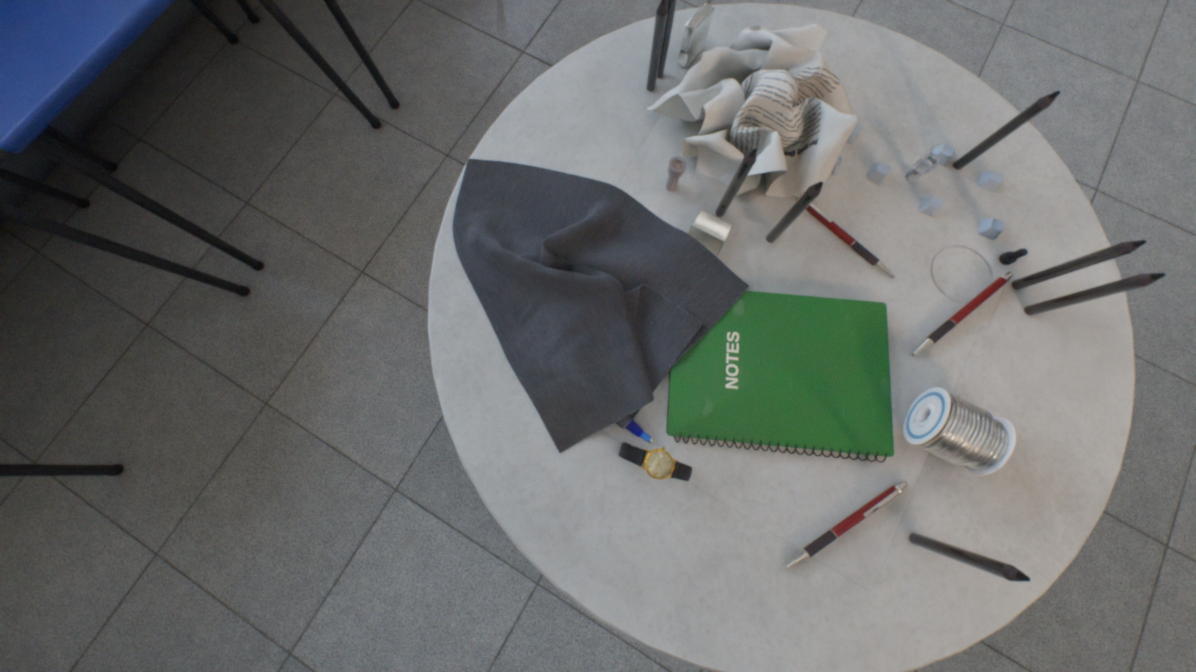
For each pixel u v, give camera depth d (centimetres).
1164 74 114.1
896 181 51.5
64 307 103.7
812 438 44.2
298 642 88.0
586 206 51.2
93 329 102.5
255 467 95.4
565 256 47.7
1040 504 43.8
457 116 113.7
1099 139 110.2
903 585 42.3
